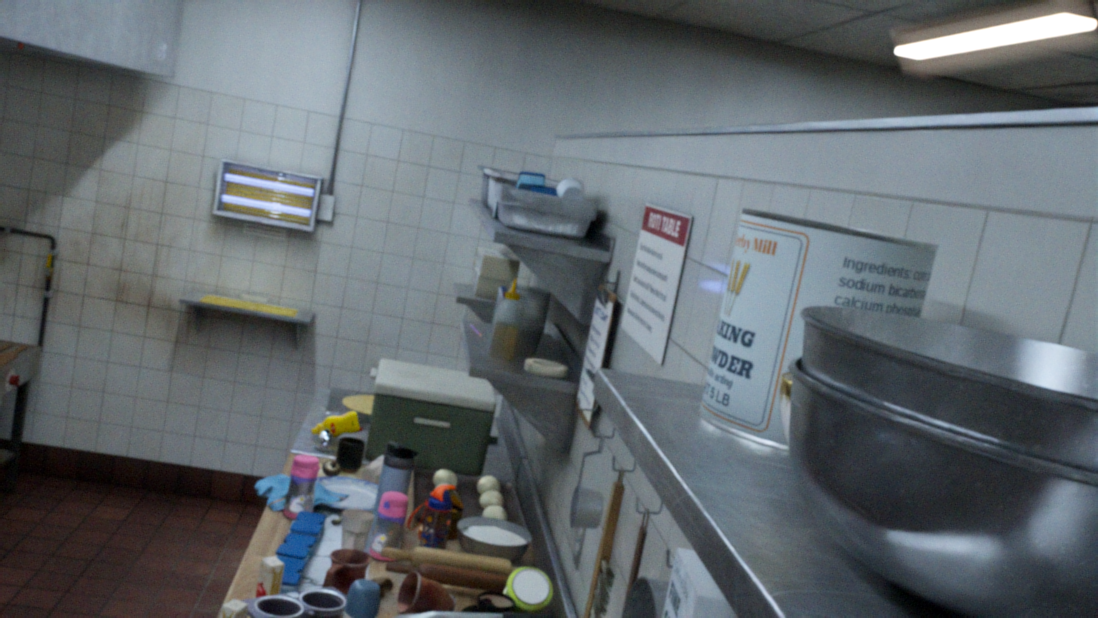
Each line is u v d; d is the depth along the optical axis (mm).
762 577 556
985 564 473
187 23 5151
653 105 5413
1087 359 682
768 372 857
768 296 858
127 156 5219
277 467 5518
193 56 5177
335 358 5460
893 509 498
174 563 4681
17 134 5158
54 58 5121
